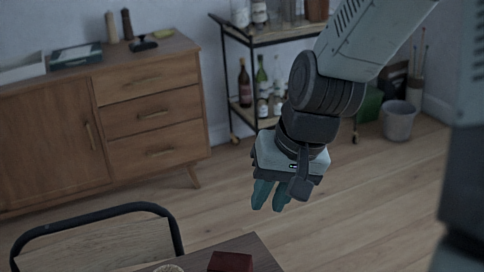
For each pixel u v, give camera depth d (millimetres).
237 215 2082
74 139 1873
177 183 2367
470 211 163
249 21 2465
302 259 1780
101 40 2165
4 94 1639
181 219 2085
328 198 2139
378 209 2021
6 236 2023
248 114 2413
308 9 2338
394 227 1894
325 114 487
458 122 193
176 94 1983
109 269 907
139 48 1927
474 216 160
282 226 1983
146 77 1888
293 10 2332
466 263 154
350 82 456
